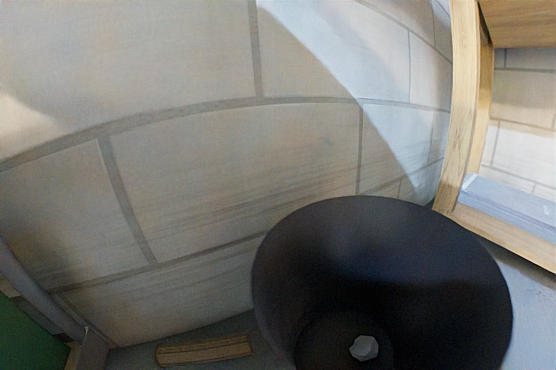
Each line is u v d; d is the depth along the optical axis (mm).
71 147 143
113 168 182
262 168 289
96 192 176
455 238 184
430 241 224
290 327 278
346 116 336
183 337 311
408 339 228
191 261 279
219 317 353
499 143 501
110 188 186
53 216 144
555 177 305
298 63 255
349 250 316
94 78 134
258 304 144
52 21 78
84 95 134
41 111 106
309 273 307
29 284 88
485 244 449
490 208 358
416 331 216
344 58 290
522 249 221
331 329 332
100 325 212
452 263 183
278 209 330
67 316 124
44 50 85
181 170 230
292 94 270
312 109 296
